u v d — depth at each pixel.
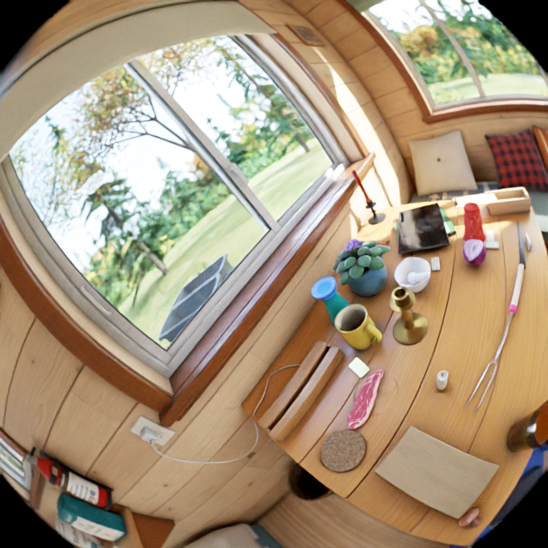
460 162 0.801
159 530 0.253
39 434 0.173
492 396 0.176
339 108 0.752
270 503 0.665
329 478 0.266
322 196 0.815
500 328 0.240
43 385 0.234
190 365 0.504
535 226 0.238
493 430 0.130
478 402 0.193
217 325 0.574
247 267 0.668
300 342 0.613
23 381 0.191
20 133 0.130
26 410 0.169
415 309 0.437
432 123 0.849
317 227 0.643
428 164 0.987
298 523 0.520
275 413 0.432
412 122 0.955
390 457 0.217
